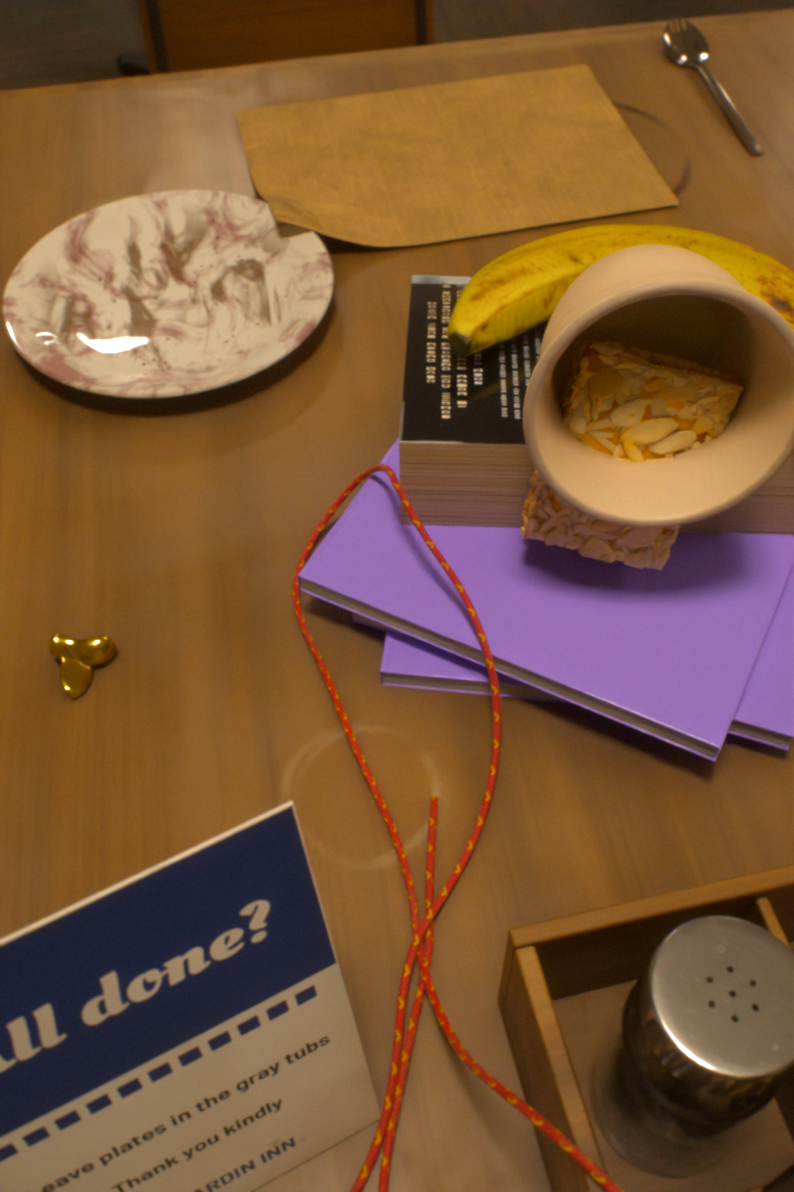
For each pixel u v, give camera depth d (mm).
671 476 388
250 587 470
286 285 587
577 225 624
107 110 720
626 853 390
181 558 481
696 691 398
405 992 357
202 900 247
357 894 383
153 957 250
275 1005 281
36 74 2293
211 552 483
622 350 376
